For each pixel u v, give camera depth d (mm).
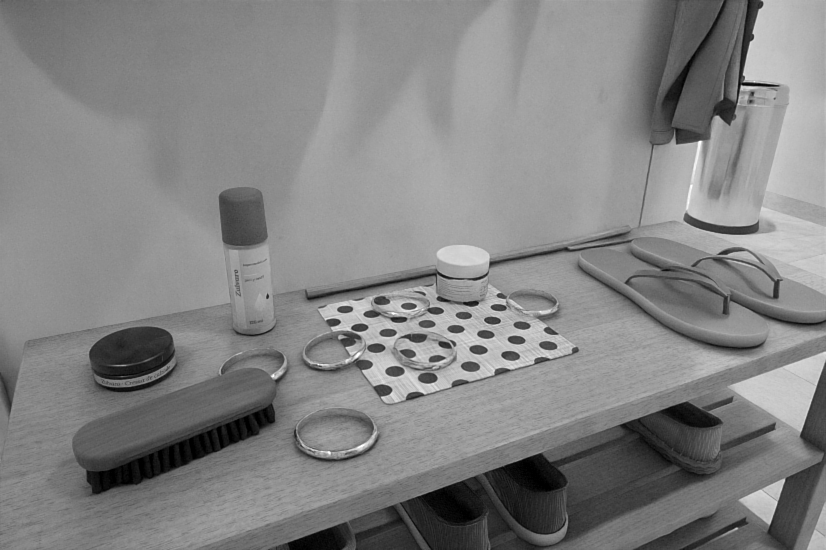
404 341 622
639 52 835
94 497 426
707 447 729
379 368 576
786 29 2341
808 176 2359
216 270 686
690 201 2343
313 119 670
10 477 443
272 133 656
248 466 455
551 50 772
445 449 475
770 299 693
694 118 816
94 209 607
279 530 412
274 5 610
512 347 613
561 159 844
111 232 622
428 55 702
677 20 843
